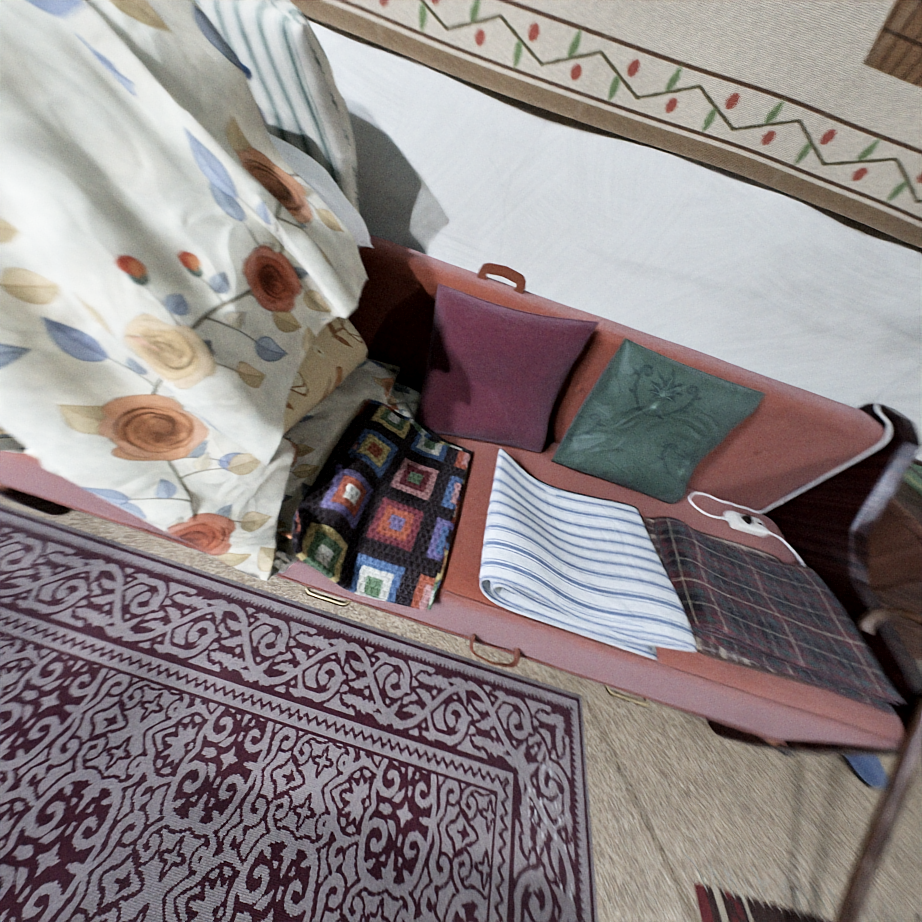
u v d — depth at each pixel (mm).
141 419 336
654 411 656
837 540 730
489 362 667
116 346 299
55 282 260
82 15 228
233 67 318
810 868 712
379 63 570
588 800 696
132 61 244
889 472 689
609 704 837
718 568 630
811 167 537
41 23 219
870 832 527
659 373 625
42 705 594
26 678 612
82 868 493
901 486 773
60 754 561
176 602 751
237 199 308
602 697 844
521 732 745
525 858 613
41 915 460
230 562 411
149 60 266
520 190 650
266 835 557
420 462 677
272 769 611
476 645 854
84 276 241
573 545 610
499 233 711
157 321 264
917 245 570
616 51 494
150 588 757
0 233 236
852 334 693
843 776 858
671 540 653
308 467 551
